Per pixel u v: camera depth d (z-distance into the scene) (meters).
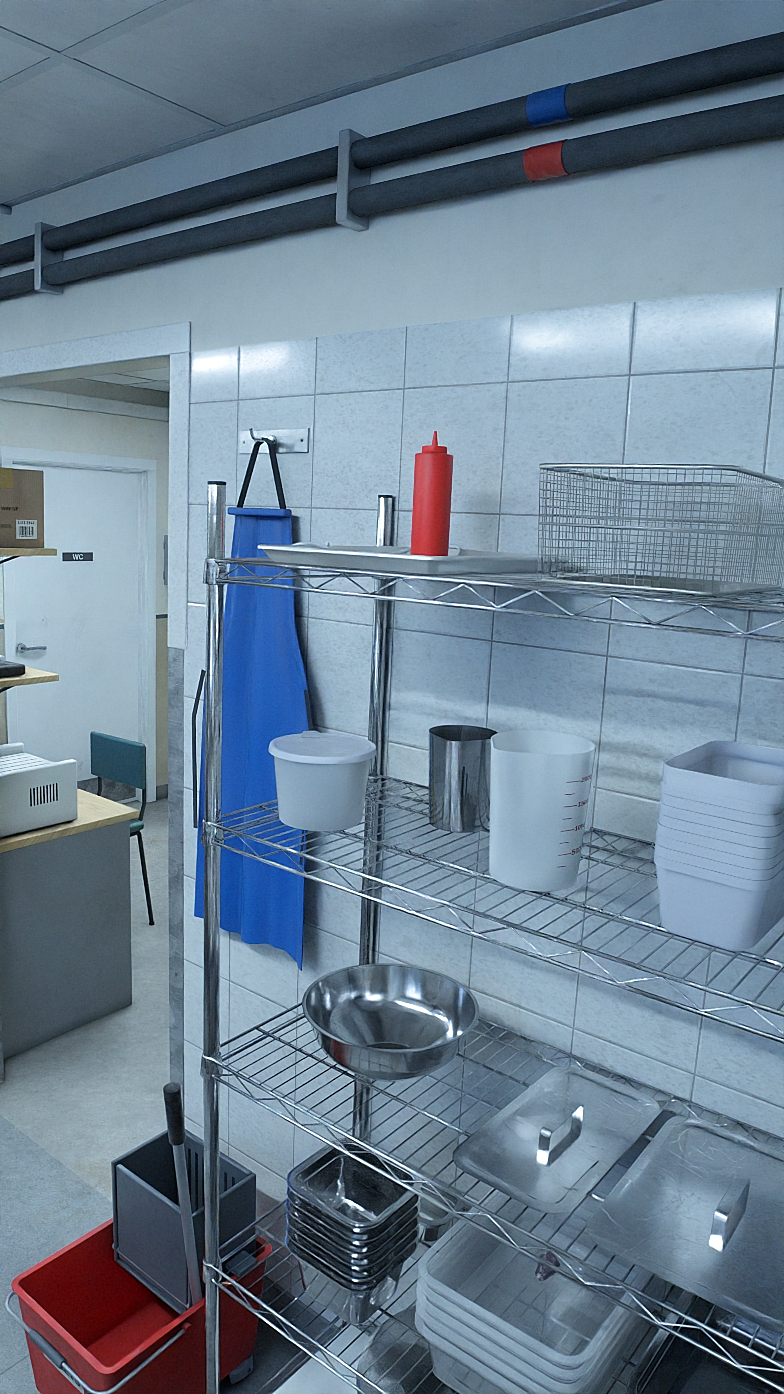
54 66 1.482
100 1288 1.900
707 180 1.215
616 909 1.422
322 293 1.639
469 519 1.506
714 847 0.990
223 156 1.750
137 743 3.988
